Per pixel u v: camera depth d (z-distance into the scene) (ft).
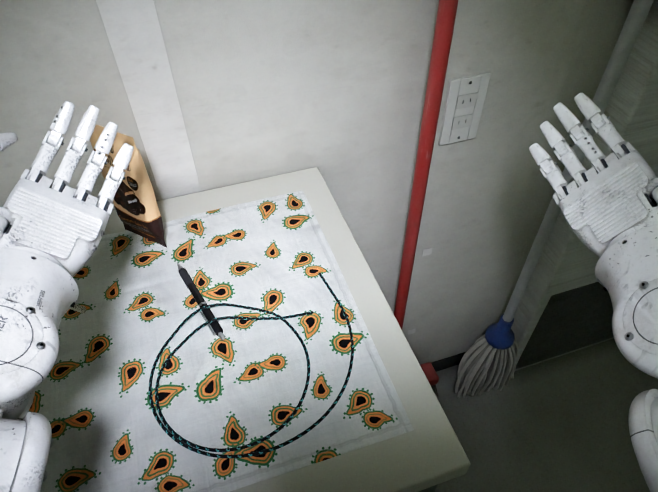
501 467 4.365
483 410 4.714
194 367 1.894
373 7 2.195
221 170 2.535
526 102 2.873
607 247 1.355
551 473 4.328
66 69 1.975
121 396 1.818
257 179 2.638
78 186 1.551
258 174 2.626
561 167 3.386
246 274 2.199
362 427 1.734
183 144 2.363
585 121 2.677
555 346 4.802
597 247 1.411
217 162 2.495
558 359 5.068
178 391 1.829
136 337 1.985
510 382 4.903
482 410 4.714
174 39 2.025
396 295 3.462
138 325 2.023
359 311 2.061
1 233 1.303
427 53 2.442
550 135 1.693
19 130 2.081
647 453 1.023
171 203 2.517
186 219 2.435
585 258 3.795
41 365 1.062
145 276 2.197
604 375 4.944
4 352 1.030
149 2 1.901
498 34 2.495
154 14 1.935
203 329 2.007
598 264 1.323
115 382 1.855
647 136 2.995
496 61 2.606
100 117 2.151
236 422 1.748
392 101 2.573
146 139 2.286
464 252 3.721
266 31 2.120
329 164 2.730
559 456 4.423
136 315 2.056
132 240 2.341
